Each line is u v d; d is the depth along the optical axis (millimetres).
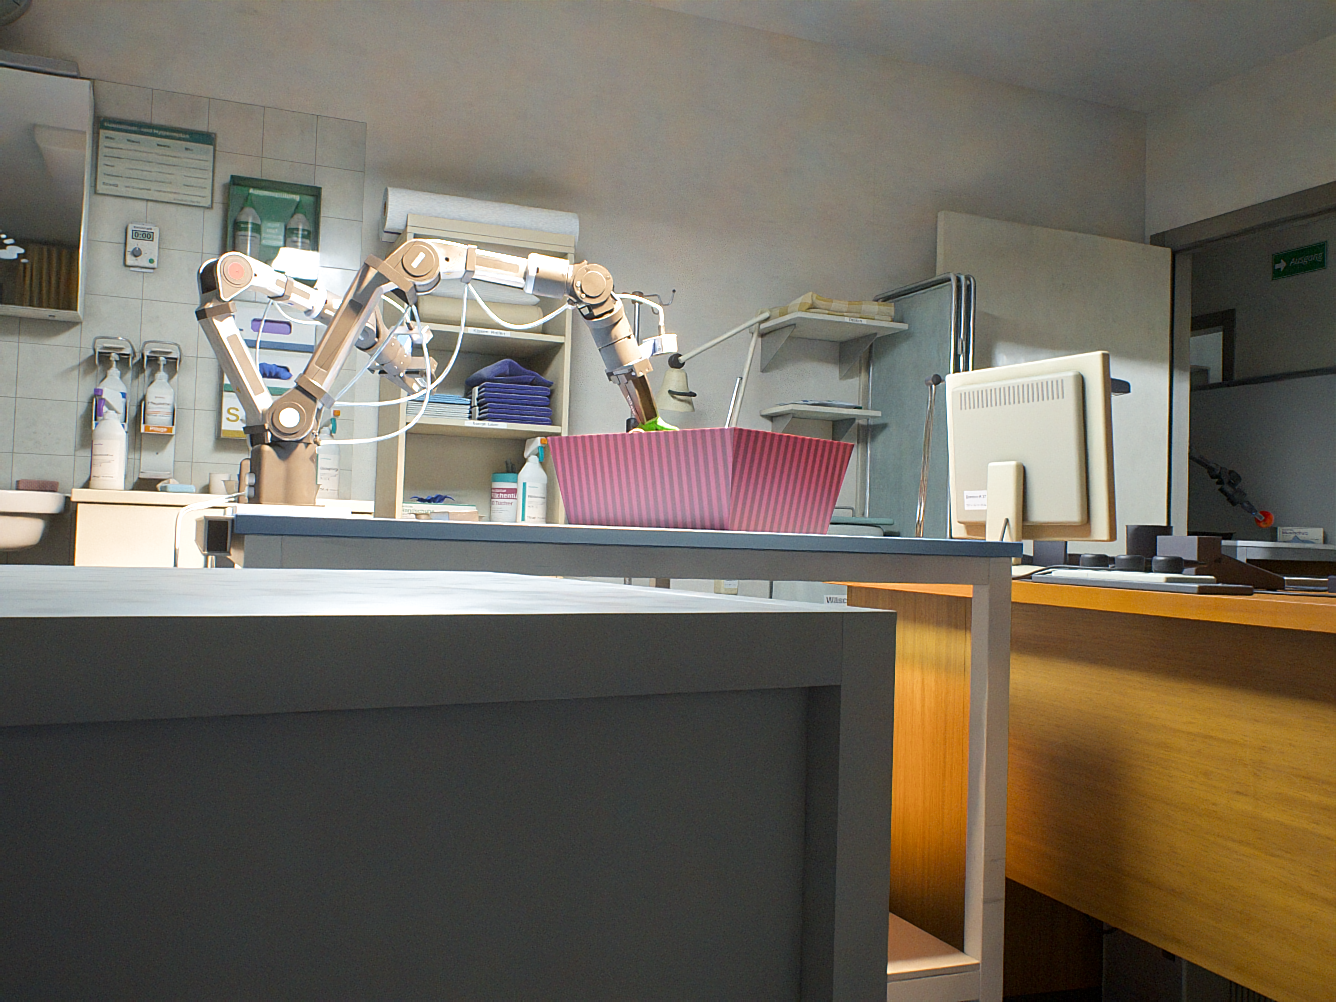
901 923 1762
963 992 1599
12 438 3225
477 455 3701
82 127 3152
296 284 2065
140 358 3351
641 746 389
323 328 3543
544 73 3832
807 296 3814
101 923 302
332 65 3578
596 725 380
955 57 4316
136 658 291
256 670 306
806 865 424
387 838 342
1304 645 1352
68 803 298
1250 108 4327
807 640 405
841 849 412
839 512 4214
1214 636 1478
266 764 324
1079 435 1955
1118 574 1581
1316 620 1273
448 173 3706
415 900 347
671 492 1685
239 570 606
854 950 414
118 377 3267
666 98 3993
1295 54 4160
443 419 3300
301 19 3547
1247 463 5884
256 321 3420
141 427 3256
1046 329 4363
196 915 314
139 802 307
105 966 302
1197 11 3889
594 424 3871
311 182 3539
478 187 3741
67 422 3277
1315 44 4087
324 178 3554
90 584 426
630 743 387
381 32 3636
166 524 2926
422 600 395
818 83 4219
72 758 299
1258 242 5958
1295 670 1362
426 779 349
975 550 1610
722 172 4067
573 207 3860
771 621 397
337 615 318
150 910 308
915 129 4371
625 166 3932
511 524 1371
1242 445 5916
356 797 338
